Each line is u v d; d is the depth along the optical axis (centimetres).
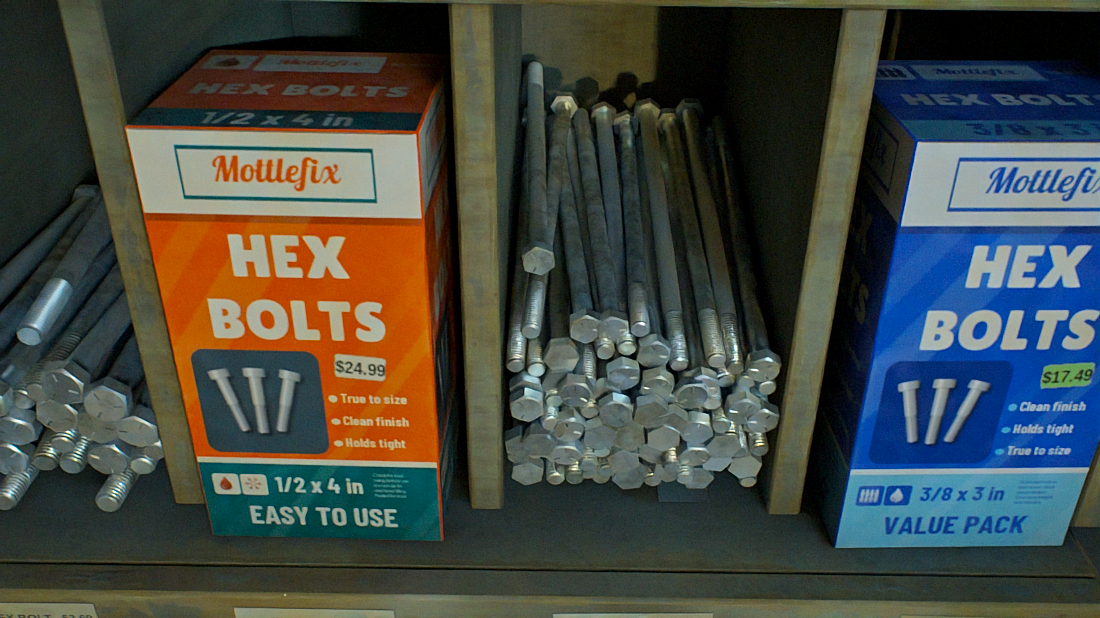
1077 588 44.9
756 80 52.6
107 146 39.5
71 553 46.0
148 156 37.5
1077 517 47.9
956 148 36.9
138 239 41.6
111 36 37.8
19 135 58.1
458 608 44.3
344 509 46.0
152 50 41.6
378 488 45.3
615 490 50.2
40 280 53.6
